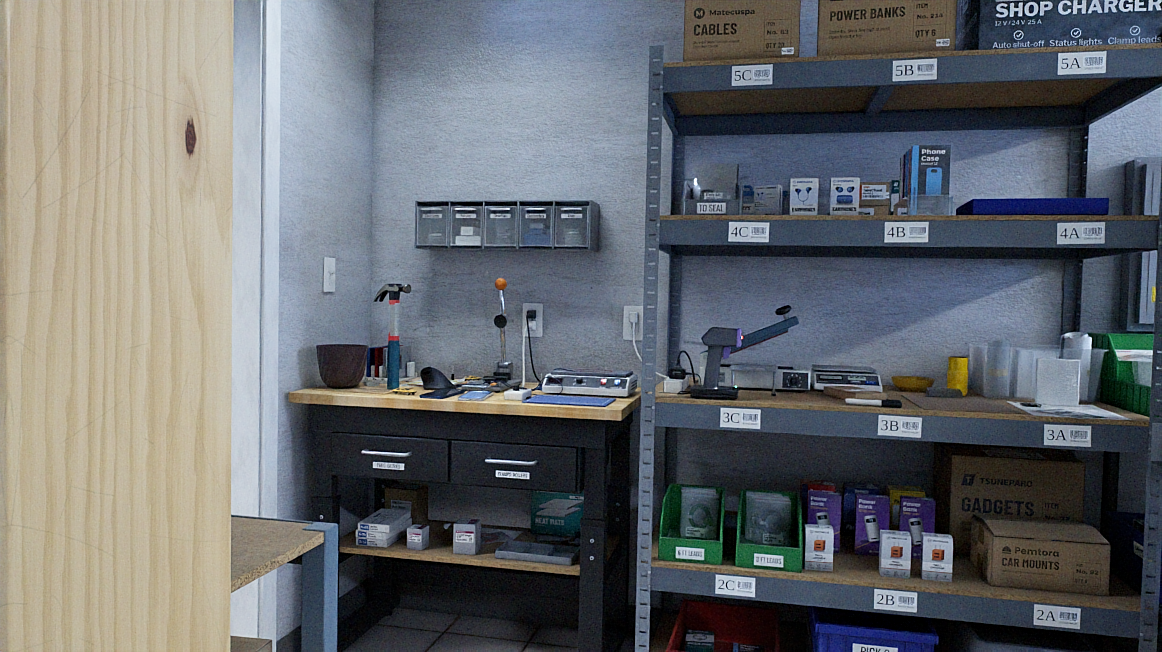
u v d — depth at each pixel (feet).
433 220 9.613
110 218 1.656
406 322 9.752
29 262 1.477
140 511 1.760
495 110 9.430
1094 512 8.214
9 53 1.427
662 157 9.033
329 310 8.913
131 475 1.732
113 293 1.669
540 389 8.688
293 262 8.208
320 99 8.611
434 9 9.551
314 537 2.954
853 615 8.111
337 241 9.037
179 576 1.884
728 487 8.993
